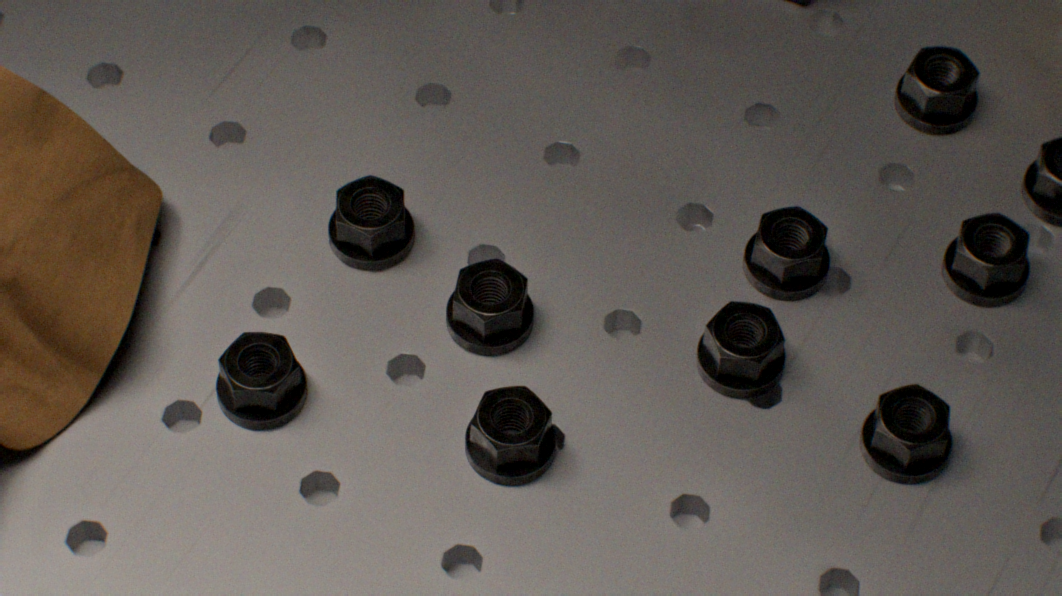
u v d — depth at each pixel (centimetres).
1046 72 84.4
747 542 73.1
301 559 72.3
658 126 82.4
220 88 82.8
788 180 81.2
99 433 74.7
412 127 82.1
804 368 76.9
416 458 74.5
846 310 78.2
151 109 82.2
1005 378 76.9
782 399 76.2
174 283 78.0
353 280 78.3
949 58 82.2
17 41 83.8
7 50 83.5
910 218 80.5
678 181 81.1
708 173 81.3
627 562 72.6
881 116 83.0
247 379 73.8
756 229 80.0
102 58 83.4
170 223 79.4
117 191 76.8
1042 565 73.0
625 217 80.1
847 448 75.2
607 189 80.8
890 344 77.5
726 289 78.6
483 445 73.4
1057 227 80.4
